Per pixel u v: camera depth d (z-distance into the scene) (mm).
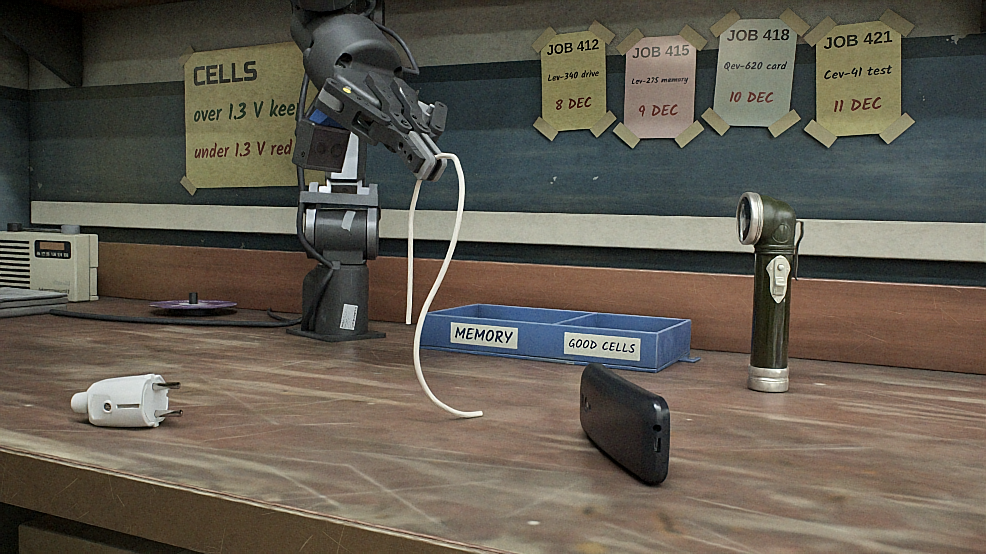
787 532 430
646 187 1070
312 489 478
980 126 911
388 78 759
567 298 1097
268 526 451
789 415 691
